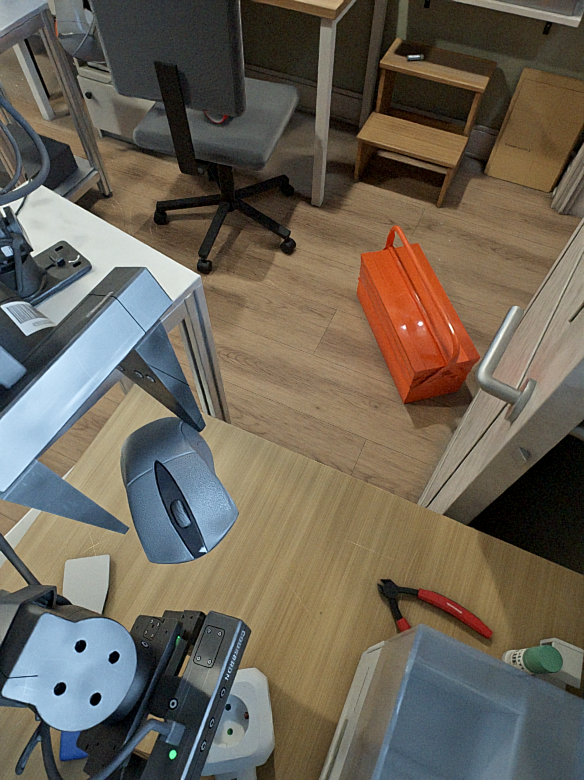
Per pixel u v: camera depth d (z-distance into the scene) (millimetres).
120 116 2213
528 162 2191
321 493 632
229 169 1883
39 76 2444
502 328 583
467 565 590
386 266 1722
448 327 1449
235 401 1679
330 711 515
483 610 566
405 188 2239
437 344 1545
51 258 748
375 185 2246
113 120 2249
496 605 569
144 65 1356
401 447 1603
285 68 2417
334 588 575
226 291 1921
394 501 628
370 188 2236
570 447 887
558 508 832
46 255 762
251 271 1974
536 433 473
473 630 555
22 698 274
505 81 2070
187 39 1266
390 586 568
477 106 2012
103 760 361
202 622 423
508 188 2250
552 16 1657
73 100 1808
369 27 2123
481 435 754
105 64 1540
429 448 1603
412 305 1637
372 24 2041
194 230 2085
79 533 602
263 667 534
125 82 1414
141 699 374
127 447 356
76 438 1602
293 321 1853
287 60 2382
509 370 914
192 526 325
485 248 2058
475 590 576
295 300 1903
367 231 2097
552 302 823
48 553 590
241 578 579
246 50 2428
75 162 2019
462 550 599
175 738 332
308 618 559
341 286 1942
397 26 2076
